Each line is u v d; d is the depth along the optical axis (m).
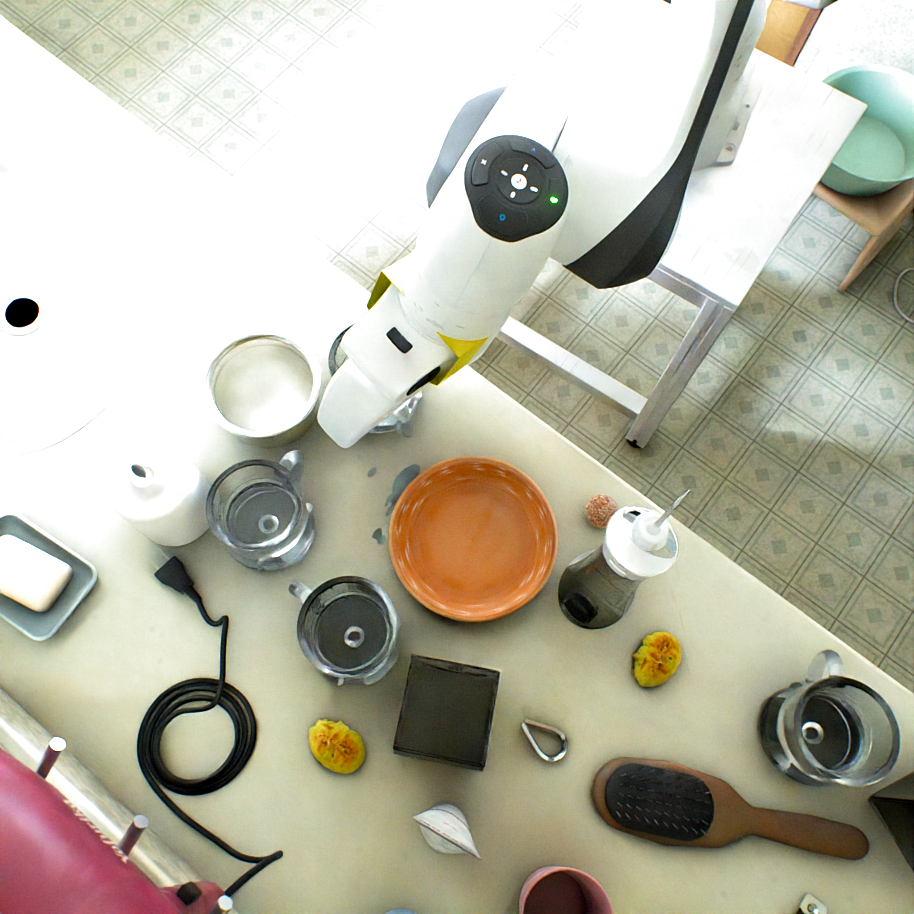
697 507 1.694
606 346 1.803
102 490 0.868
